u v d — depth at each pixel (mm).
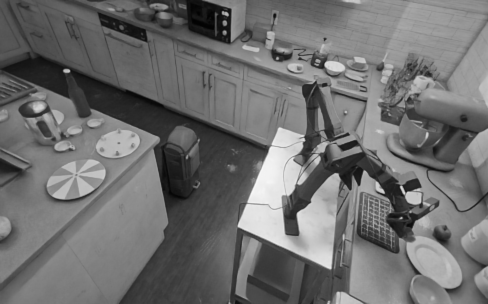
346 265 1169
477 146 1589
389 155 1562
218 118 2857
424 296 1008
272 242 1087
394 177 968
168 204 2251
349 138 929
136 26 2598
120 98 3248
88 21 2836
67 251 1171
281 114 2412
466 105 1321
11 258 959
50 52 3427
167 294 1771
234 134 2979
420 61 2294
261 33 2536
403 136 1513
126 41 2698
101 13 2696
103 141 1388
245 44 2505
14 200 1114
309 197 1059
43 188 1165
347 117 2208
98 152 1331
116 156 1324
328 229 1160
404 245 1151
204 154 2723
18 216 1068
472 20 2030
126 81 3130
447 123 1390
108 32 2804
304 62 2360
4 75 1696
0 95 1542
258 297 1602
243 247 2046
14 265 944
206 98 2753
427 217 1271
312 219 1187
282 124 2526
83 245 1247
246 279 1666
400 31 2230
